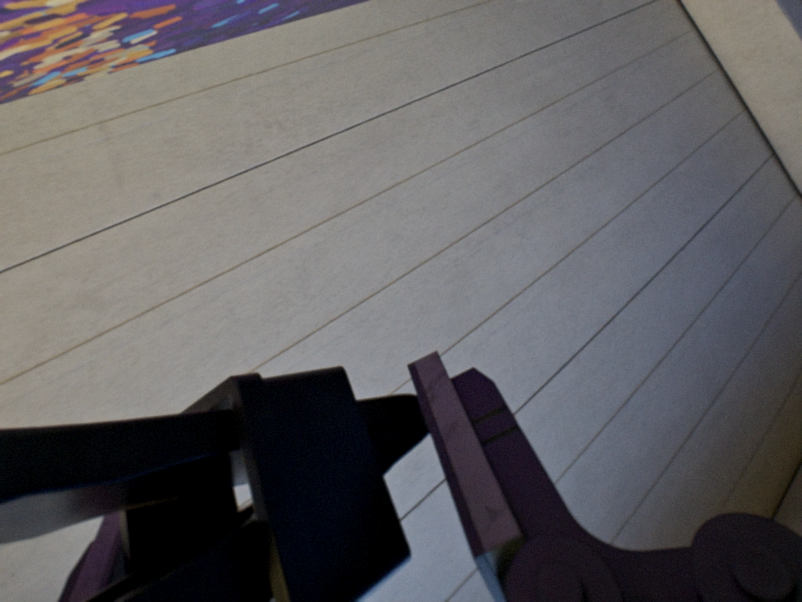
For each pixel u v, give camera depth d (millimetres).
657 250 863
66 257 521
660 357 777
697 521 690
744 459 764
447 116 792
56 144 556
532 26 953
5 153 533
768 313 915
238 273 582
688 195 950
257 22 549
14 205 520
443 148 766
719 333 846
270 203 630
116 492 53
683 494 698
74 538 437
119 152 582
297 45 732
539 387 677
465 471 61
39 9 342
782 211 1056
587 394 702
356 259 646
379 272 651
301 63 722
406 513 556
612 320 769
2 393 456
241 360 550
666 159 964
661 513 673
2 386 458
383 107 751
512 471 62
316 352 584
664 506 679
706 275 888
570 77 942
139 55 489
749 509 732
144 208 570
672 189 938
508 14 939
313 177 666
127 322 520
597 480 656
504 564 52
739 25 1102
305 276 613
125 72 619
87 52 434
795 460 805
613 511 648
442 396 75
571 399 689
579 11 1030
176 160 604
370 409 75
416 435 77
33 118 558
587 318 751
